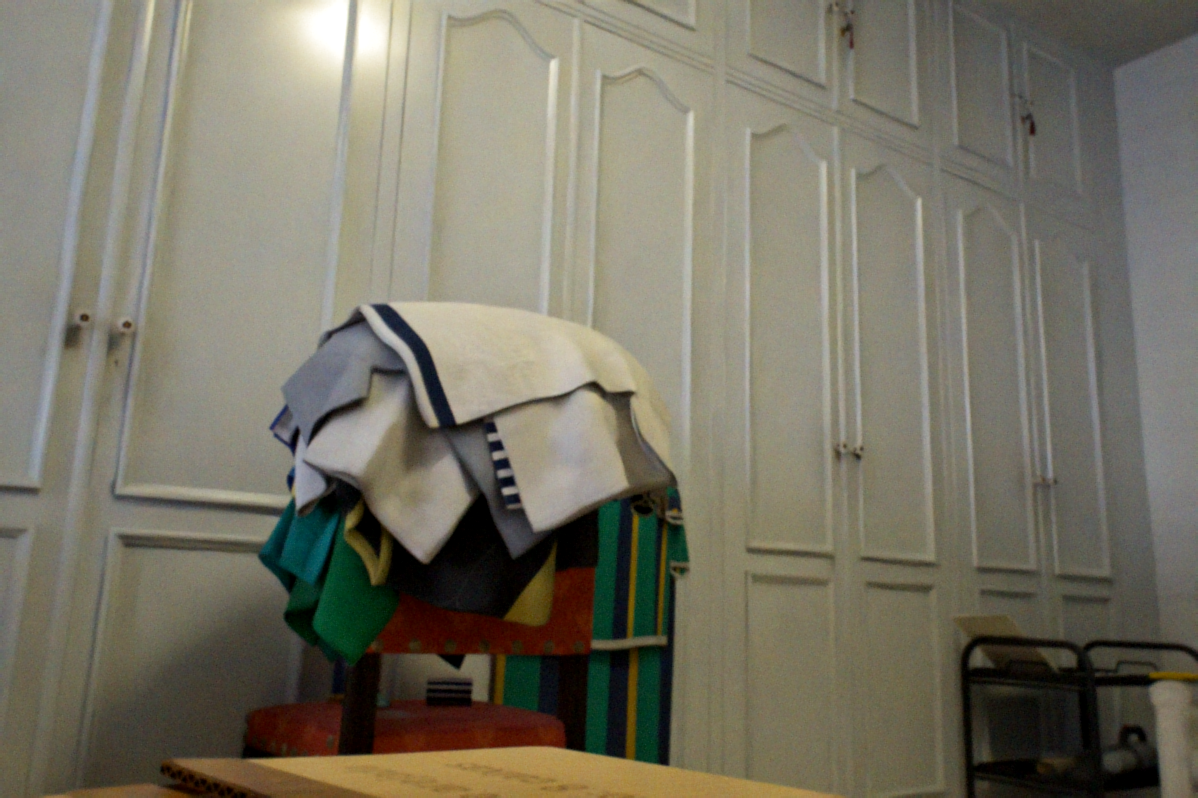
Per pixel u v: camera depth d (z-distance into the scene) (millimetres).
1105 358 3939
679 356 2713
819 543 2900
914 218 3393
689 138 2852
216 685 1928
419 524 1544
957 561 3237
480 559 1606
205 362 2010
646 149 2762
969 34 3755
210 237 2055
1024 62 3941
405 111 2356
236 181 2103
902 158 3408
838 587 2915
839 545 2945
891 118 3408
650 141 2775
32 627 1775
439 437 1589
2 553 1767
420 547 1539
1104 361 3931
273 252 2124
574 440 1632
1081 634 3556
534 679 2257
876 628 2978
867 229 3245
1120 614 3714
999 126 3773
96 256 1928
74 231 1902
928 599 3129
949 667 3134
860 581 2971
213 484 1982
